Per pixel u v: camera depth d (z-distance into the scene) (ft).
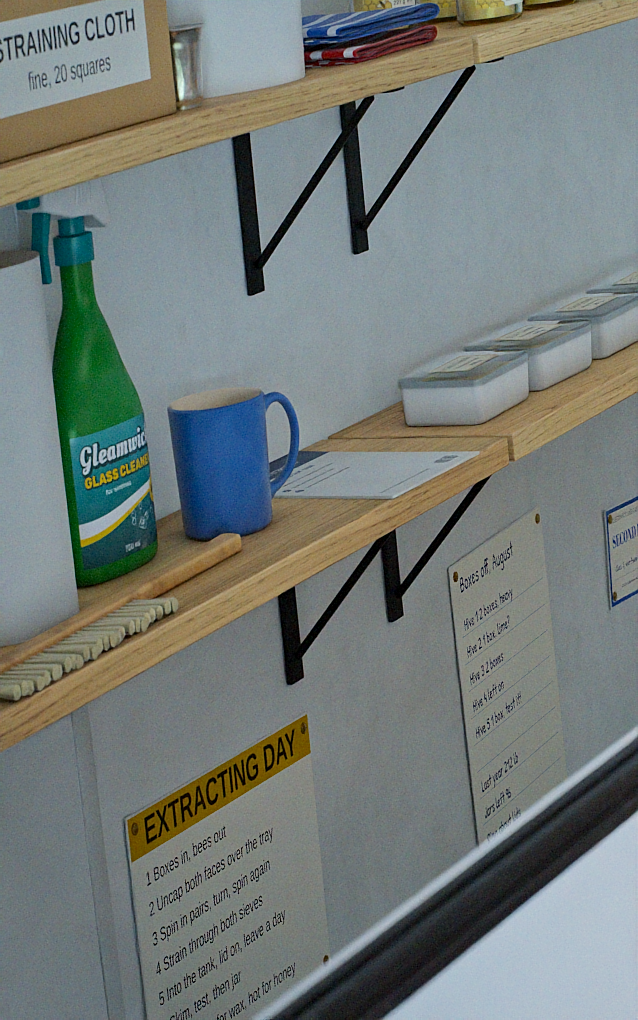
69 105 6.723
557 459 10.314
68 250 7.360
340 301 8.980
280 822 8.624
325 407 8.897
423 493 8.095
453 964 4.092
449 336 9.607
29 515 6.921
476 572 9.741
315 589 8.838
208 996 8.264
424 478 8.100
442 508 9.558
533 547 10.117
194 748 8.237
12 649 6.705
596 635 10.590
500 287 9.933
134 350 7.983
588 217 10.548
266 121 7.370
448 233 9.604
